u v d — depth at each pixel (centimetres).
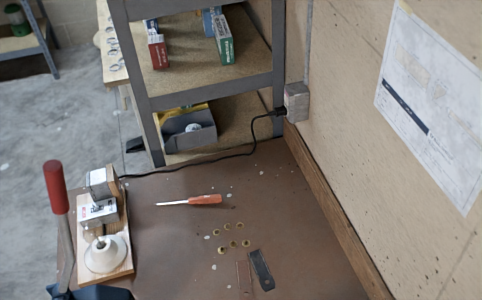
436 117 64.9
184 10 111.3
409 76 69.3
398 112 75.1
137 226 122.5
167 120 153.9
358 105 90.0
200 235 119.3
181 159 149.1
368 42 79.8
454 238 68.0
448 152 64.1
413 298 86.4
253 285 107.9
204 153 150.6
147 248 117.1
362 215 101.7
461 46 56.5
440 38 59.9
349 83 91.7
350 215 109.1
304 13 107.2
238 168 136.6
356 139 94.9
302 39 112.9
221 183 132.5
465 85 57.2
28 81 334.5
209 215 124.0
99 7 252.5
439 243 72.5
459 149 61.5
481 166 57.9
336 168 110.9
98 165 265.7
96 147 277.4
